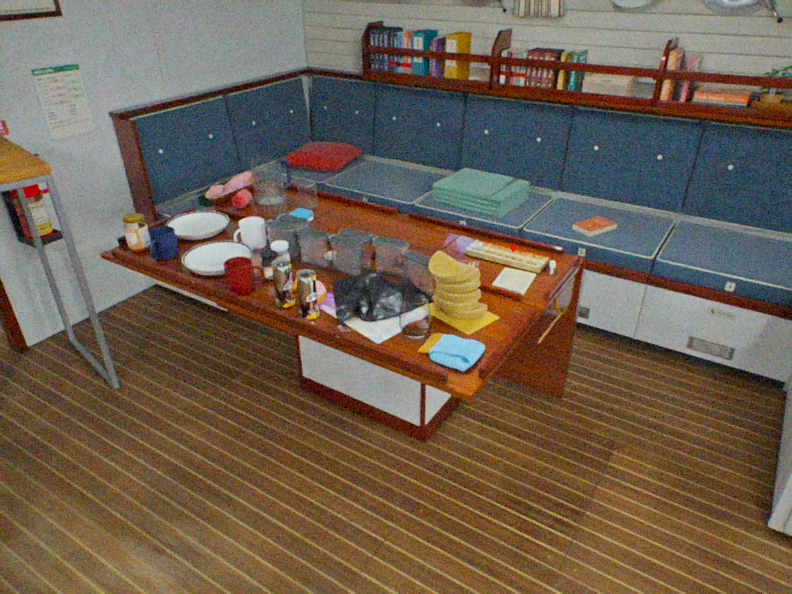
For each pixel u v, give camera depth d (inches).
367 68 136.49
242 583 70.24
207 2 124.45
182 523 77.59
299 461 86.57
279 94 144.53
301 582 70.24
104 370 103.96
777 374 97.91
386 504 79.78
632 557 72.75
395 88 139.65
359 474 84.32
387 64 134.17
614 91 115.68
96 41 107.57
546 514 78.20
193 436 91.24
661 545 74.18
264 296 69.67
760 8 98.97
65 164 108.76
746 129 105.24
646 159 115.37
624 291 105.95
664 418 93.74
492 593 68.84
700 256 101.84
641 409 95.57
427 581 70.18
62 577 71.33
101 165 114.51
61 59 103.44
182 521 77.86
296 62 150.53
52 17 100.53
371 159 153.02
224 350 110.54
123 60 112.64
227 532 76.30
